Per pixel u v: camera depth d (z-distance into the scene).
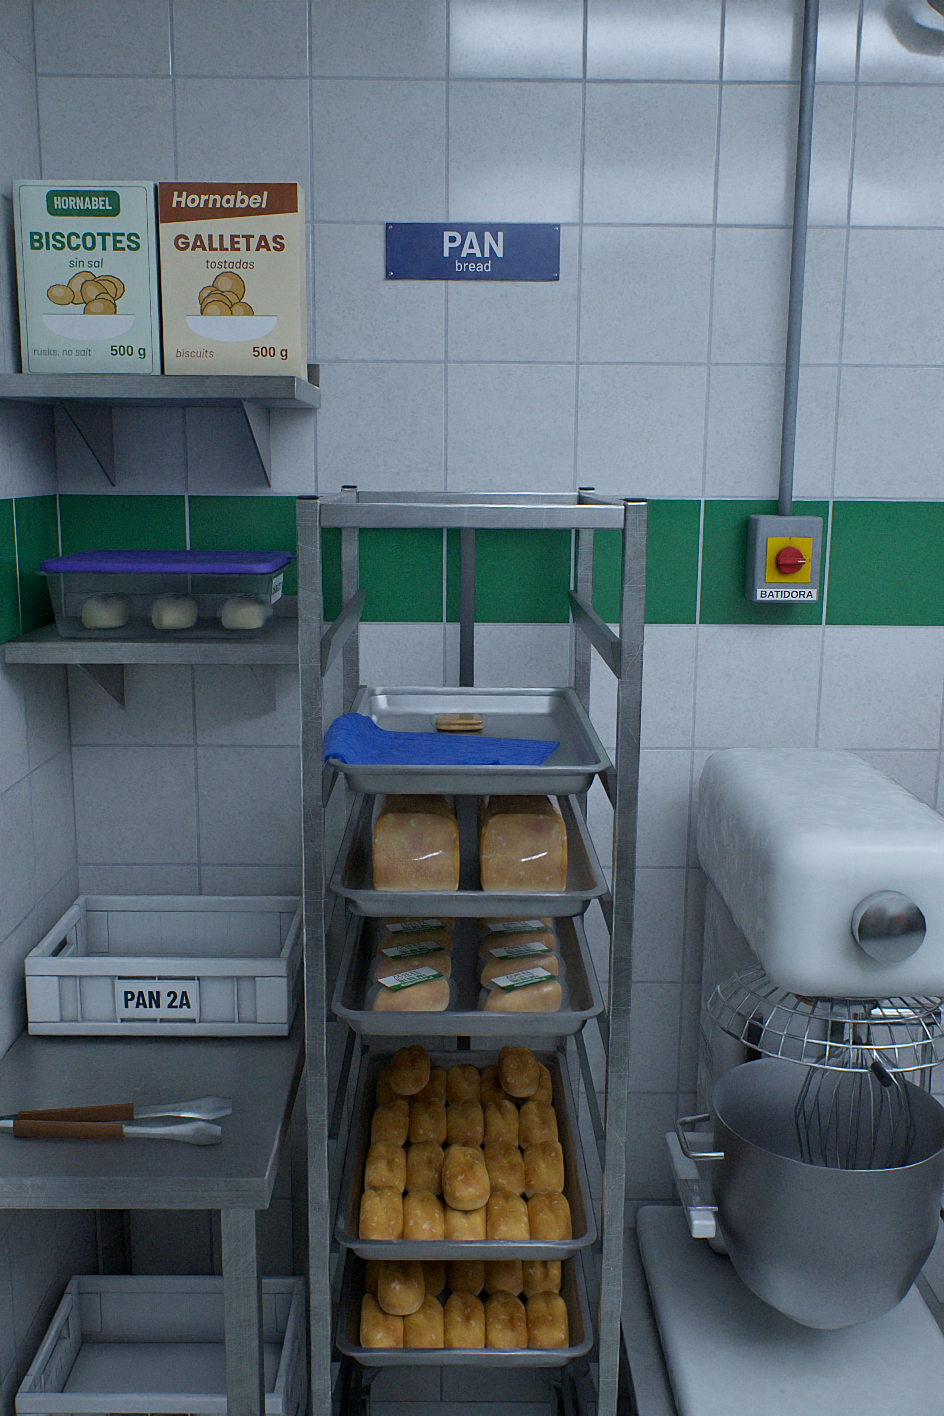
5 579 1.769
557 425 1.981
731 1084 1.823
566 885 1.643
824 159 1.910
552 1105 1.995
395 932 1.754
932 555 2.023
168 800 2.090
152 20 1.867
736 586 2.030
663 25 1.873
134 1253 2.246
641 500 1.394
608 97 1.891
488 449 1.987
